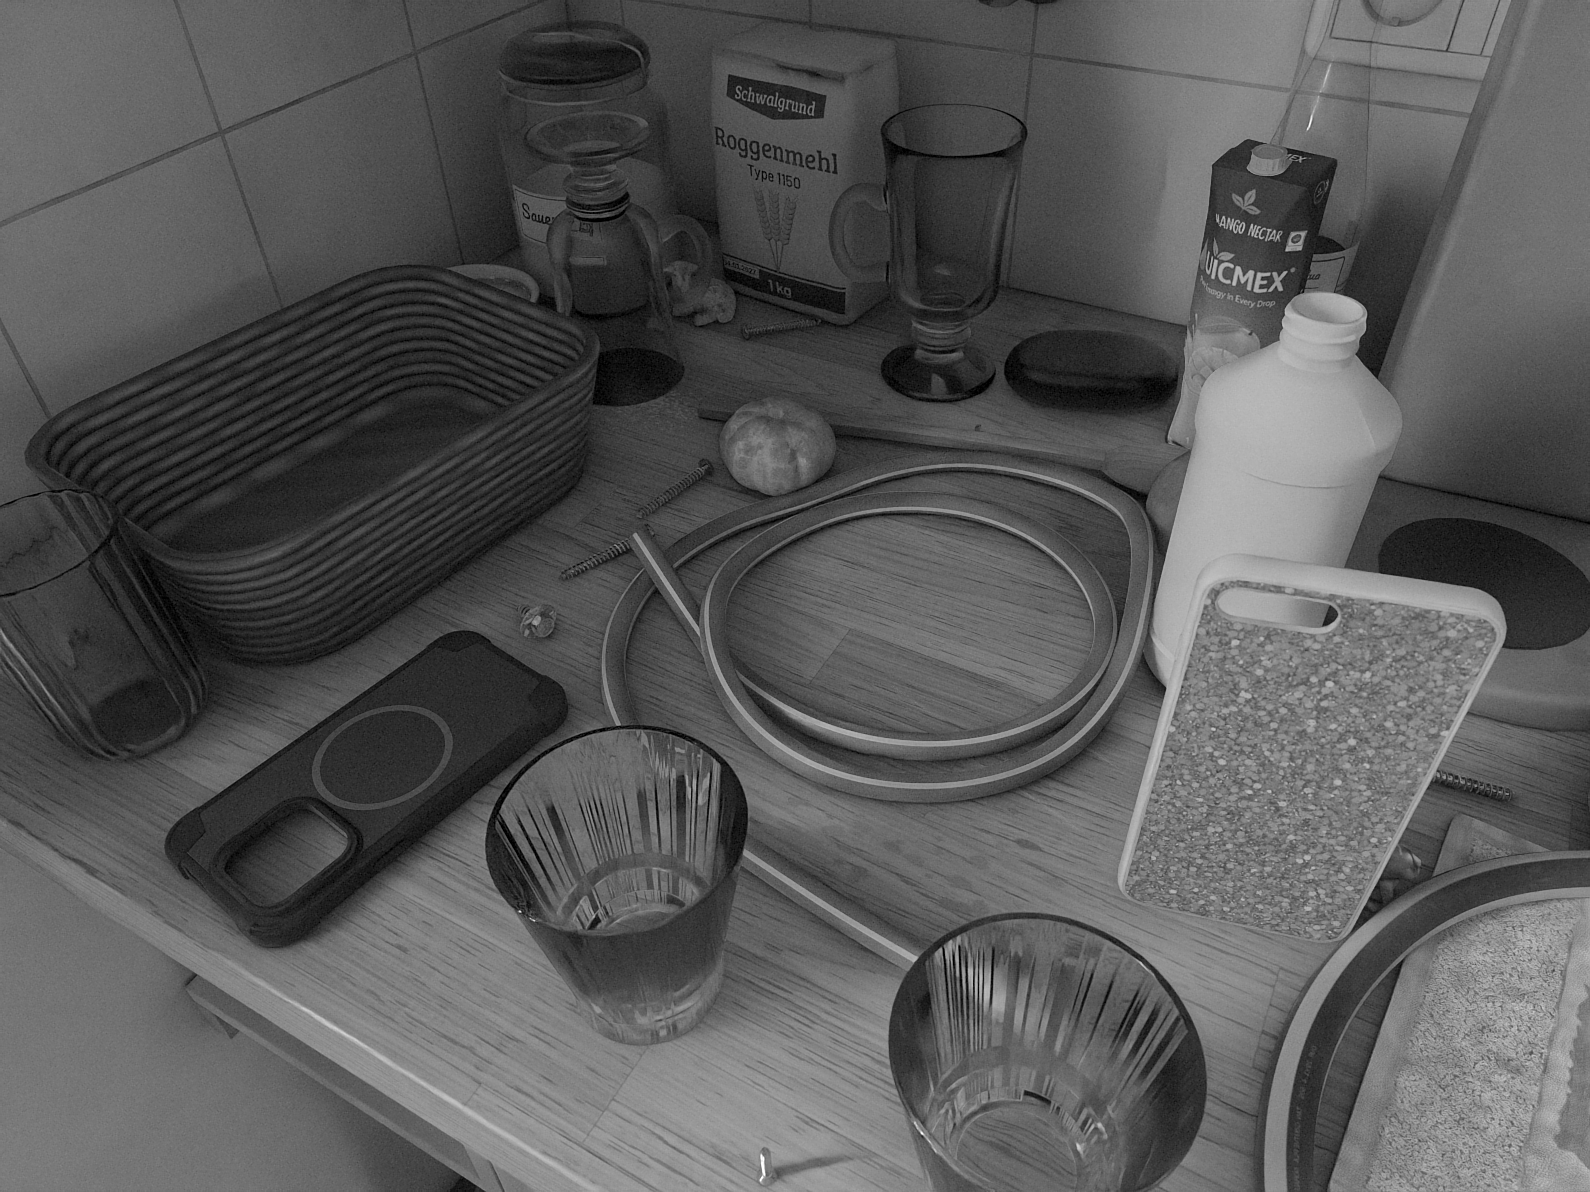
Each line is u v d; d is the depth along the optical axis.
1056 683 0.515
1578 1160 0.355
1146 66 0.665
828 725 0.483
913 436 0.643
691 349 0.742
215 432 0.611
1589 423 0.526
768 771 0.481
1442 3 0.570
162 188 0.610
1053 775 0.476
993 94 0.718
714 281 0.767
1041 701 0.507
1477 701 0.487
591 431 0.674
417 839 0.457
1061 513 0.605
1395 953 0.395
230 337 0.606
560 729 0.502
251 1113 0.915
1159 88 0.668
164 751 0.498
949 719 0.500
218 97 0.621
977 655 0.529
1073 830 0.455
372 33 0.693
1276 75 0.635
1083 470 0.633
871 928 0.410
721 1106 0.377
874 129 0.683
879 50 0.672
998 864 0.444
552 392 0.563
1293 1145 0.347
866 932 0.410
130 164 0.591
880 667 0.525
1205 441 0.432
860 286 0.749
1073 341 0.675
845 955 0.417
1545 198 0.480
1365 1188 0.350
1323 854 0.383
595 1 0.818
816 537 0.596
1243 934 0.419
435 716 0.493
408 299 0.668
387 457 0.647
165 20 0.584
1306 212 0.529
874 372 0.715
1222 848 0.395
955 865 0.444
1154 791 0.386
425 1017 0.403
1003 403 0.685
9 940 0.678
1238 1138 0.366
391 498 0.510
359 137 0.708
